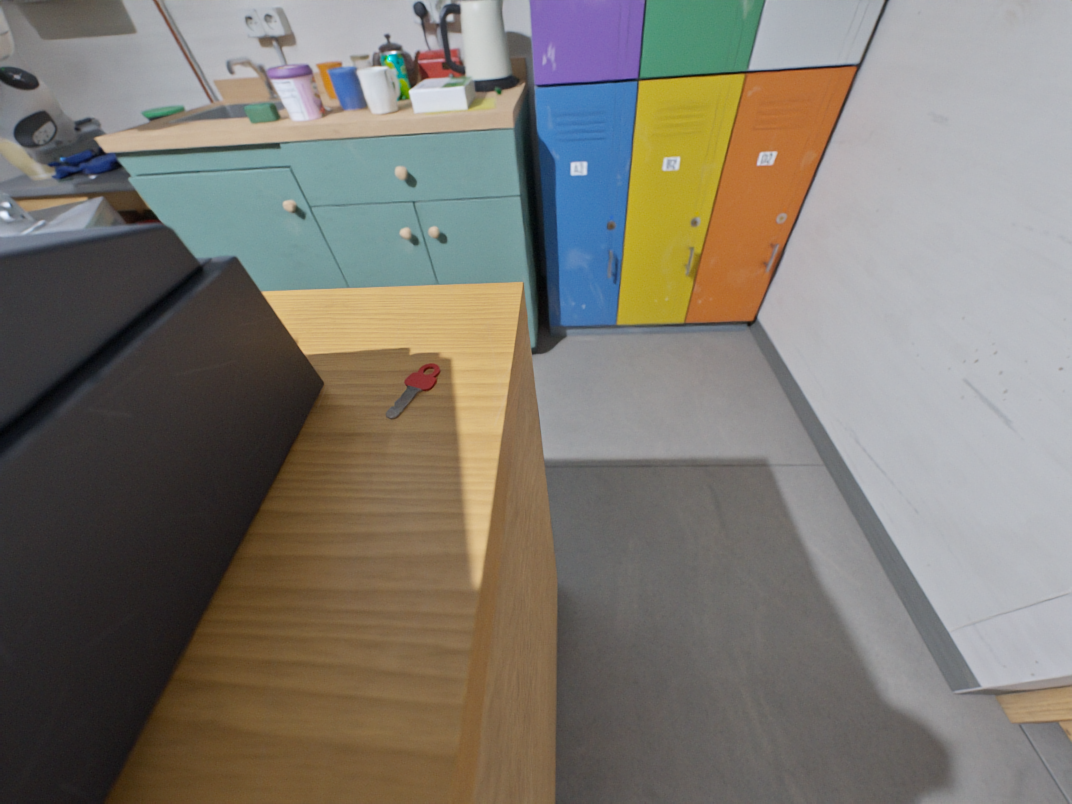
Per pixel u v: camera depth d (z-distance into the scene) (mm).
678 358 1613
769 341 1546
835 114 1101
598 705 841
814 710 815
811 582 987
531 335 1529
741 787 743
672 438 1328
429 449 223
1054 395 640
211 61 1398
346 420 242
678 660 889
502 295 335
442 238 1247
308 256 1307
